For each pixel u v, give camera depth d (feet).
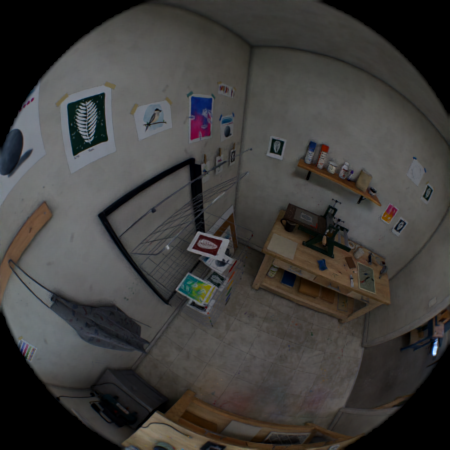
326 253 3.914
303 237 4.364
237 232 7.179
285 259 3.770
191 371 3.430
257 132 3.904
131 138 1.458
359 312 3.720
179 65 1.257
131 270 2.370
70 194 0.989
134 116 1.302
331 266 3.651
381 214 3.251
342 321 4.544
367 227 3.793
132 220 2.077
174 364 3.514
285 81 2.494
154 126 1.668
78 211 1.162
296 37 1.026
